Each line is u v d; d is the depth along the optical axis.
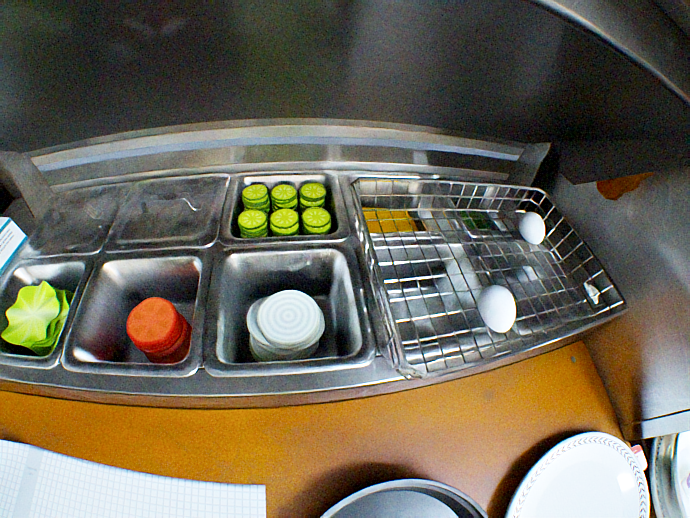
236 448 0.257
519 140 0.407
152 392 0.211
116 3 0.071
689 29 0.063
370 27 0.119
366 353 0.261
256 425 0.277
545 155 0.406
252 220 0.365
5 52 0.071
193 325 0.257
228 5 0.092
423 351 0.267
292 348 0.313
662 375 0.231
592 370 0.344
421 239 0.368
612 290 0.326
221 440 0.259
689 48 0.070
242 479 0.236
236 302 0.343
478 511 0.201
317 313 0.326
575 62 0.113
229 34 0.119
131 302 0.341
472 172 0.492
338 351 0.356
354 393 0.273
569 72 0.128
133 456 0.226
